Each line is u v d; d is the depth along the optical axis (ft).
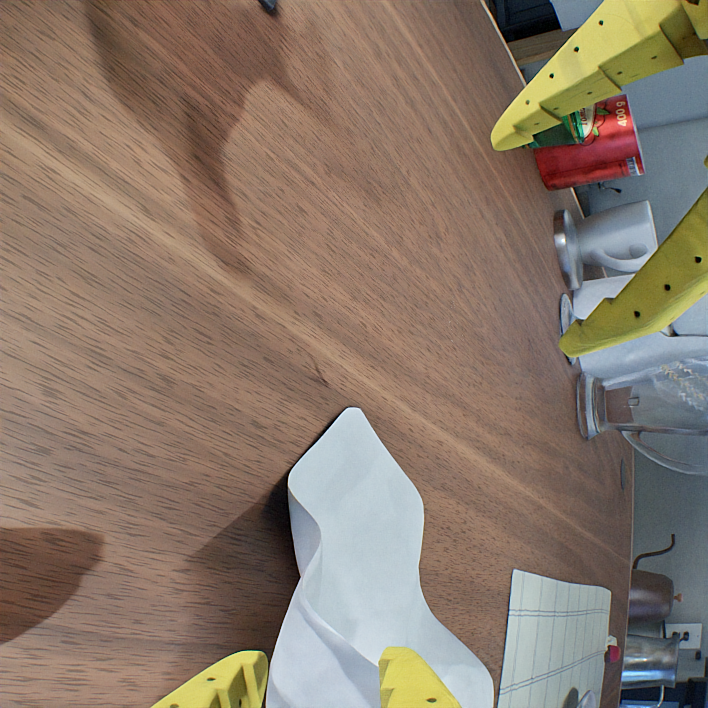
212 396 0.578
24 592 0.386
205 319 0.579
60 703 0.391
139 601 0.474
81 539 0.436
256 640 0.588
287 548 0.648
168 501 0.517
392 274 0.921
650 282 0.412
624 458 3.098
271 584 0.619
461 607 1.034
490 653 1.148
